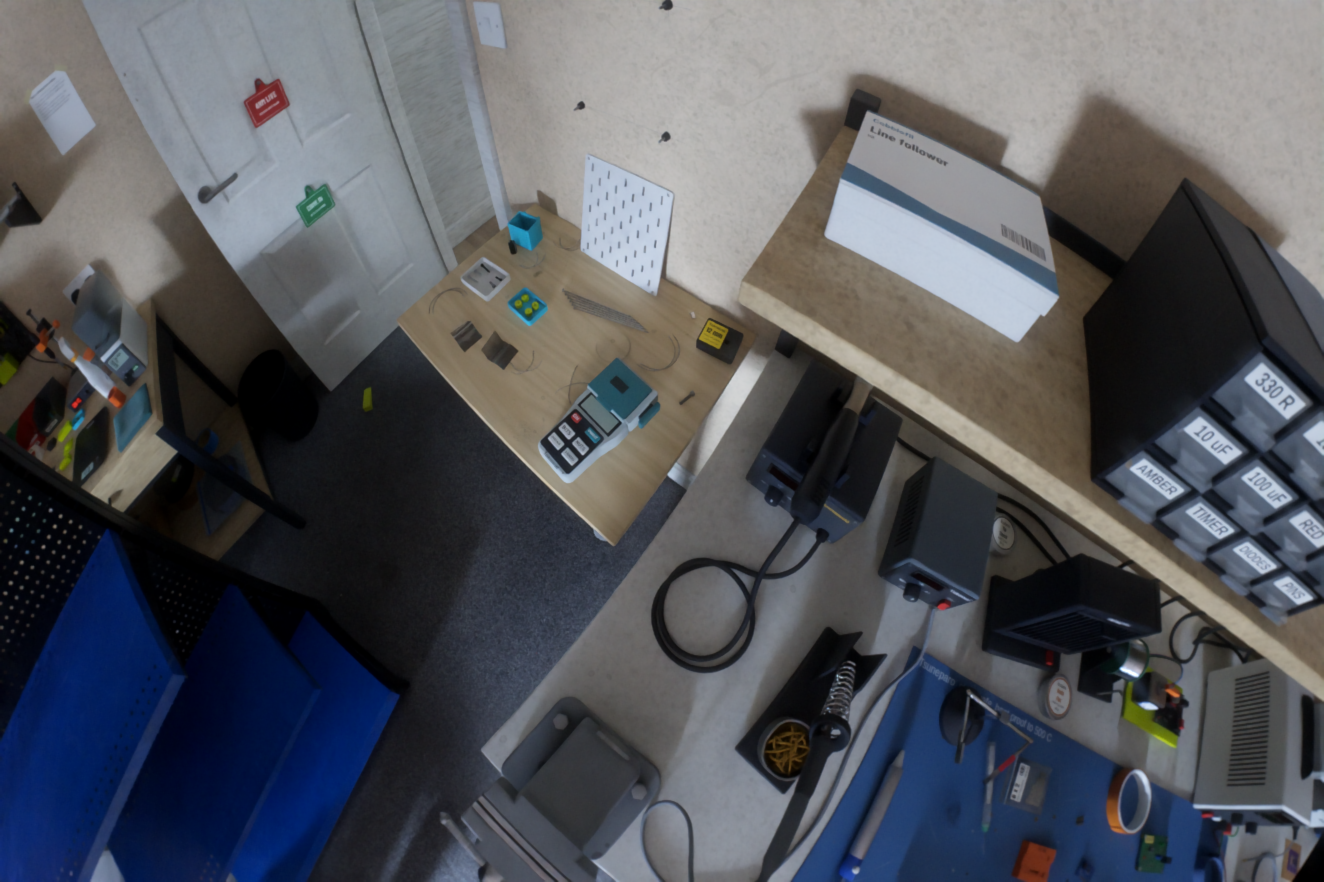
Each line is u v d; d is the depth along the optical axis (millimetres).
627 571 1248
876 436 457
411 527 1350
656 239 763
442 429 1596
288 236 1312
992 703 295
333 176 1380
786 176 539
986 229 218
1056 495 162
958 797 237
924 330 235
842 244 285
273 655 661
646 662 414
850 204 259
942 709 309
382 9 1396
